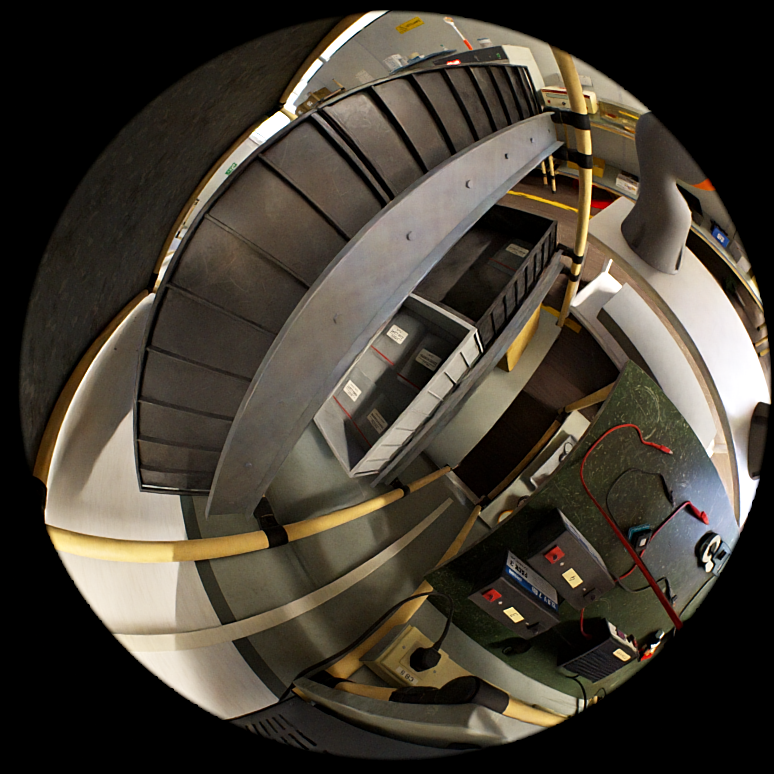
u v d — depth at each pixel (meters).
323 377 0.195
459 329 0.422
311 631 0.151
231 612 0.109
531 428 0.875
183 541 0.119
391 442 0.457
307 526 0.277
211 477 0.177
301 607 0.179
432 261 0.171
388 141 0.092
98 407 0.118
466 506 0.811
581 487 0.218
